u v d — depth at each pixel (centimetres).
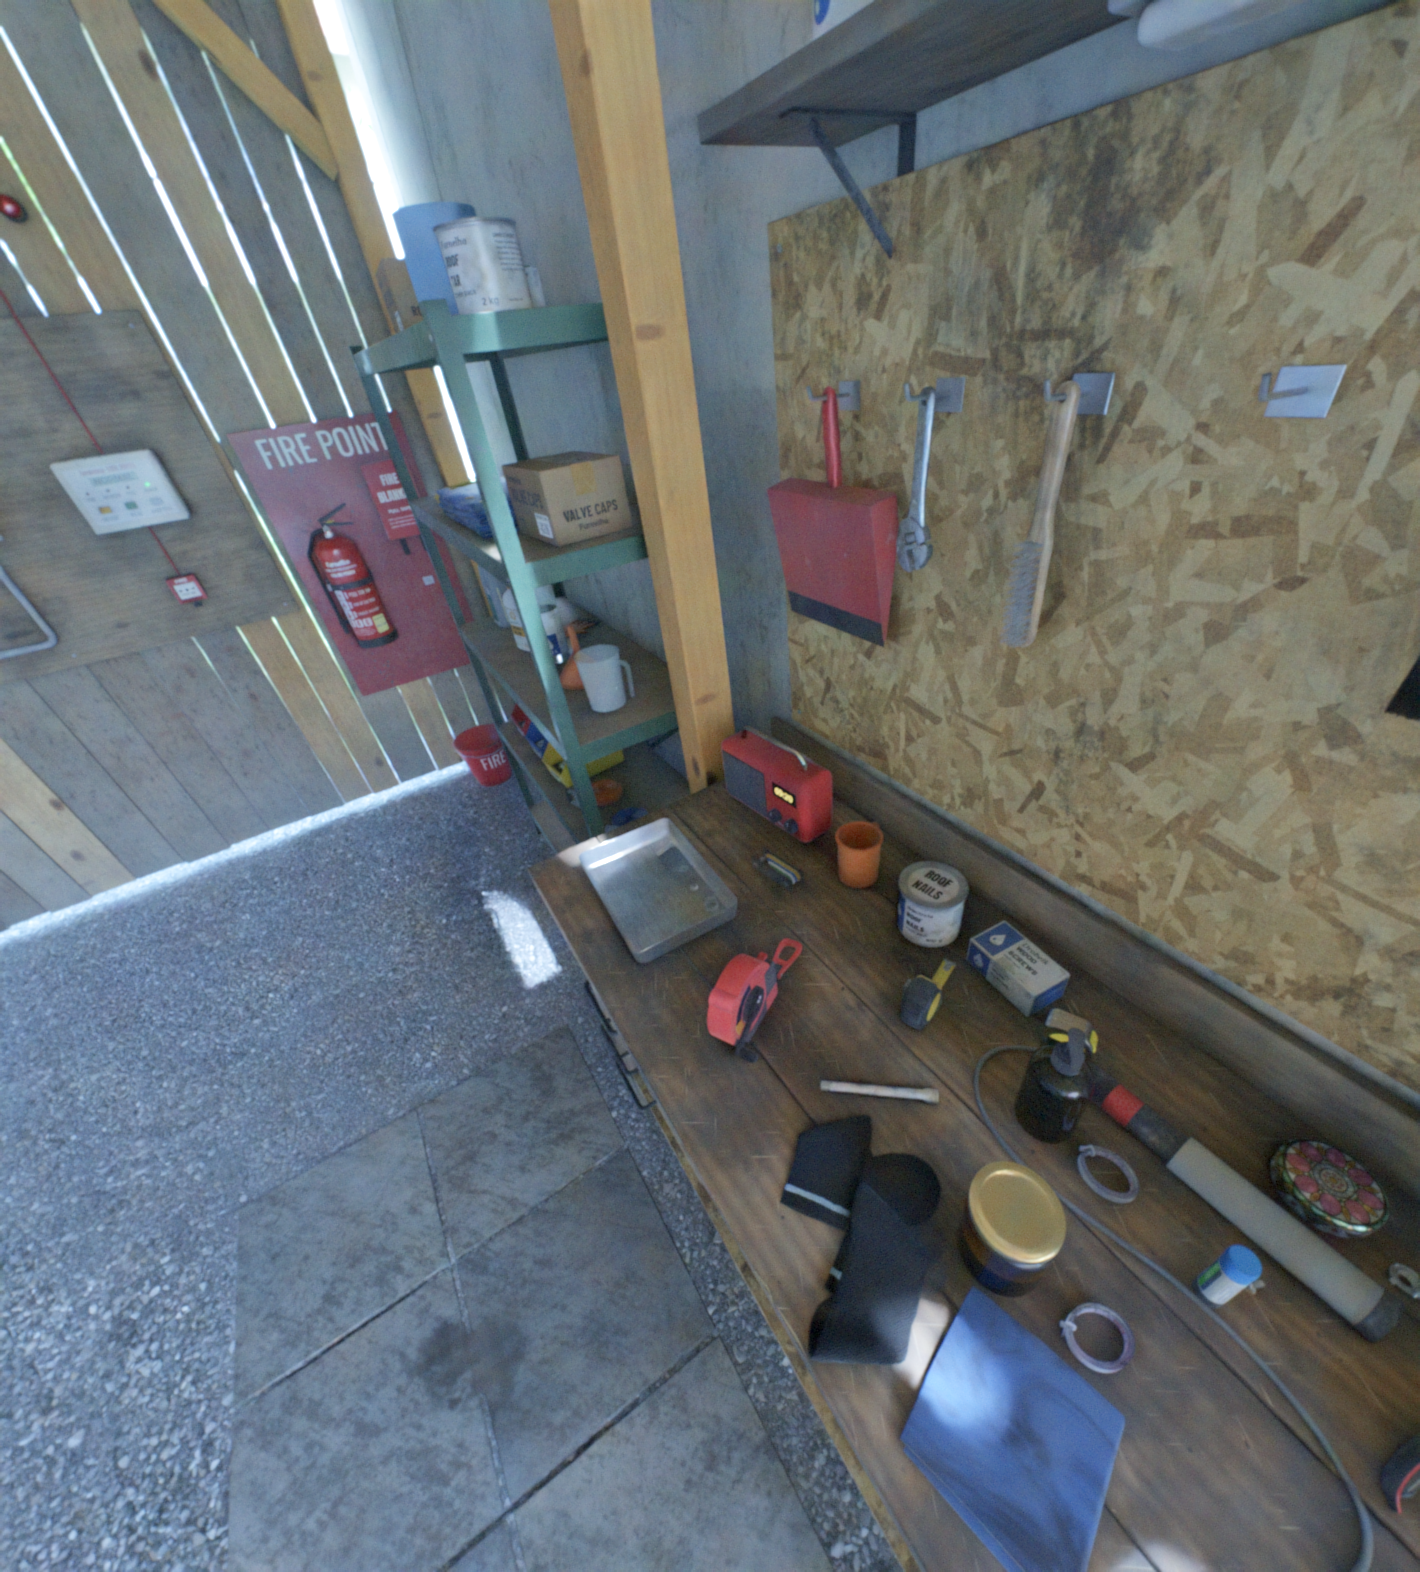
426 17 151.8
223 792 277.4
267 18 188.4
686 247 106.0
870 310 78.4
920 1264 64.2
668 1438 120.7
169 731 256.6
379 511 256.0
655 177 87.0
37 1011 226.6
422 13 152.8
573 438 179.7
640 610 189.4
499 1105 178.9
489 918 241.6
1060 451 61.7
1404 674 50.5
